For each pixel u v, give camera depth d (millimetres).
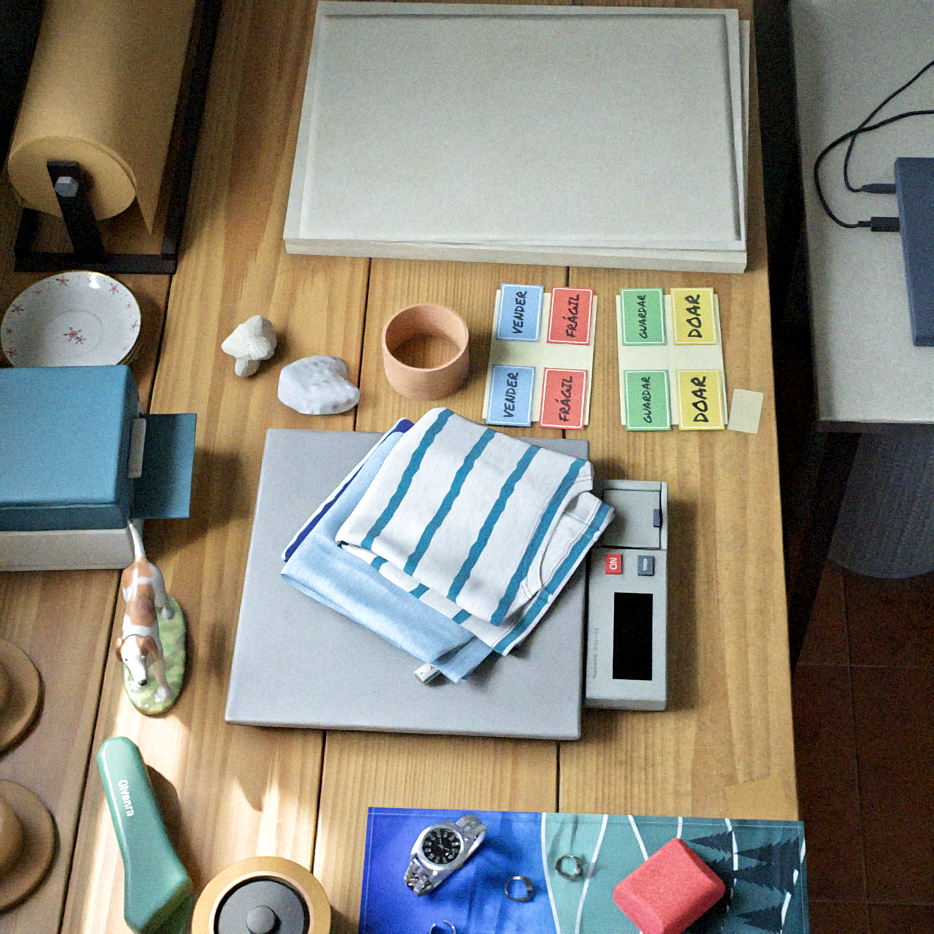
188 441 1634
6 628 1610
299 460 1656
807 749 2386
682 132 1869
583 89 1906
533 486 1605
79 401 1588
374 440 1666
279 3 2029
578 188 1832
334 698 1525
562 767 1522
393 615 1532
